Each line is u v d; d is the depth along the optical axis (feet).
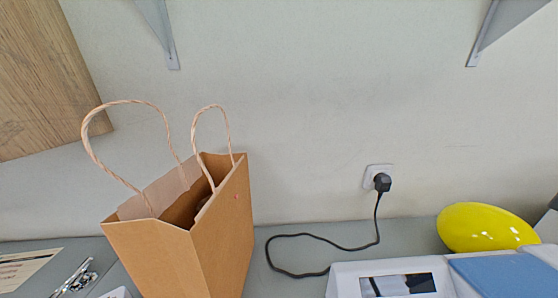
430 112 1.293
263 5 0.958
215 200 0.653
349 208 1.655
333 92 1.184
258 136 1.283
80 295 1.096
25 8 0.765
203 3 0.937
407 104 1.255
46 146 0.820
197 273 0.596
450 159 1.490
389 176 1.402
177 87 1.105
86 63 1.017
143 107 1.142
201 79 1.095
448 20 1.048
